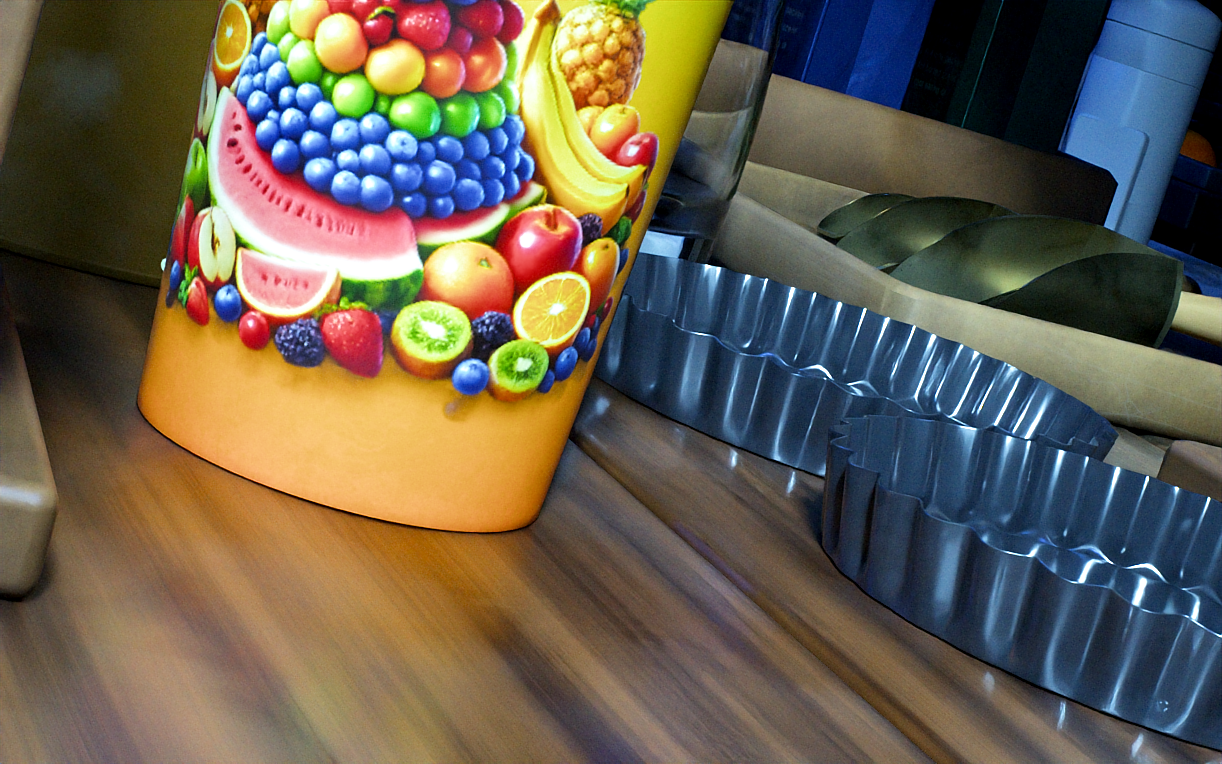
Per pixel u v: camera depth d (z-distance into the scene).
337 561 0.343
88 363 0.405
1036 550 0.483
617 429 0.479
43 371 0.392
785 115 0.929
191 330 0.372
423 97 0.353
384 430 0.365
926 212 0.784
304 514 0.360
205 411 0.370
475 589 0.351
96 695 0.270
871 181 0.950
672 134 0.377
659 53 0.364
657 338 0.505
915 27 0.957
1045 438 0.503
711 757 0.313
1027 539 0.491
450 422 0.367
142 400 0.385
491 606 0.345
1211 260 2.443
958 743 0.351
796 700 0.347
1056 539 0.495
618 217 0.373
